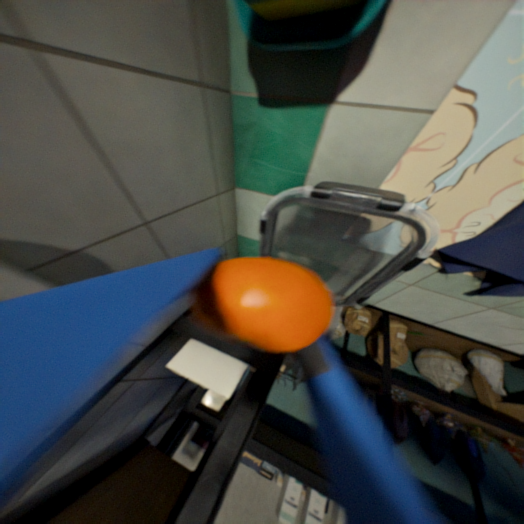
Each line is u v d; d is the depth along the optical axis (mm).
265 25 109
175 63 105
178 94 115
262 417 782
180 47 103
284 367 429
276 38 110
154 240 156
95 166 97
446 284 222
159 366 321
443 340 857
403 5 93
